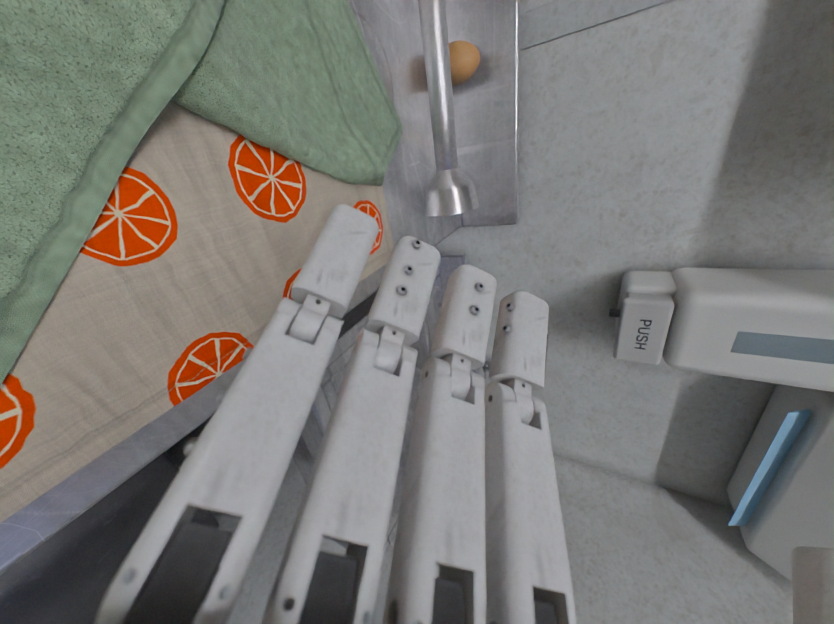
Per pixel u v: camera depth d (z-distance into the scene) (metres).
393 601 0.052
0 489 0.117
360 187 0.278
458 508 0.057
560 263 0.474
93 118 0.124
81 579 0.425
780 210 0.338
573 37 0.353
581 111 0.379
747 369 0.340
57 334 0.126
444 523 0.055
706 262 0.389
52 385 0.126
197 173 0.164
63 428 0.130
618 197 0.401
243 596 0.530
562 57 0.365
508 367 0.084
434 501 0.056
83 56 0.114
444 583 0.052
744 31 0.296
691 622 0.420
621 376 0.512
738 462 0.486
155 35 0.124
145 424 0.154
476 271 0.090
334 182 0.250
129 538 0.467
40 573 0.392
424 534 0.053
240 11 0.169
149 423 0.156
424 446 0.064
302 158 0.210
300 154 0.206
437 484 0.058
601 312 0.479
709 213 0.367
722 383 0.444
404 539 0.056
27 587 0.384
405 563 0.053
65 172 0.122
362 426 0.058
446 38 0.287
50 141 0.118
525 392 0.084
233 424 0.050
